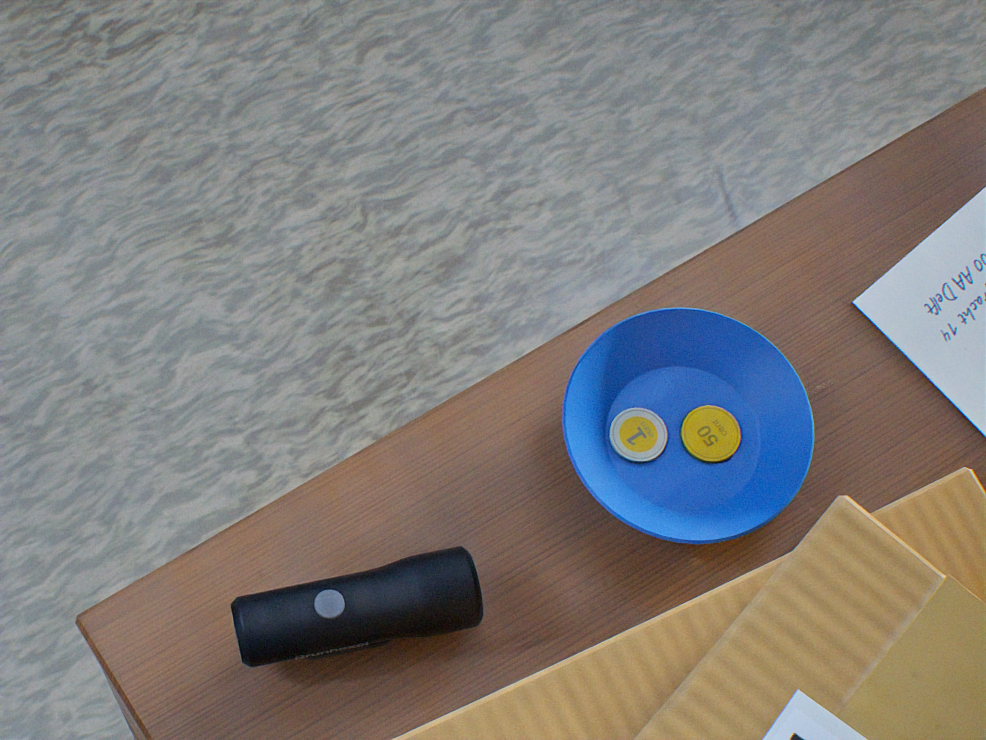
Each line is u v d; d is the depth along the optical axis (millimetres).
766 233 764
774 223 766
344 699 700
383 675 703
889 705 511
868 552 527
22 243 1713
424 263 1697
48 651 1578
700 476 723
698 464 725
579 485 727
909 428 733
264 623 676
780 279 757
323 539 722
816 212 768
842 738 508
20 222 1721
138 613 713
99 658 709
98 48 1786
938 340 745
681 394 736
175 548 1608
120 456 1638
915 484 725
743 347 730
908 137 780
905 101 1751
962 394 736
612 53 1773
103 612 714
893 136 1737
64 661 1575
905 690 512
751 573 600
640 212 1711
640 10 1790
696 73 1764
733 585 598
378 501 727
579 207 1714
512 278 1690
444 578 678
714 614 594
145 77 1773
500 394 741
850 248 761
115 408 1654
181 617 713
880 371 742
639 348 735
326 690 701
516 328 1673
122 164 1740
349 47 1780
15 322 1686
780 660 517
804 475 705
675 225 1706
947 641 517
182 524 1615
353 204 1720
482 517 724
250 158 1739
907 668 515
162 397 1657
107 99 1766
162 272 1700
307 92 1763
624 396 736
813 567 526
